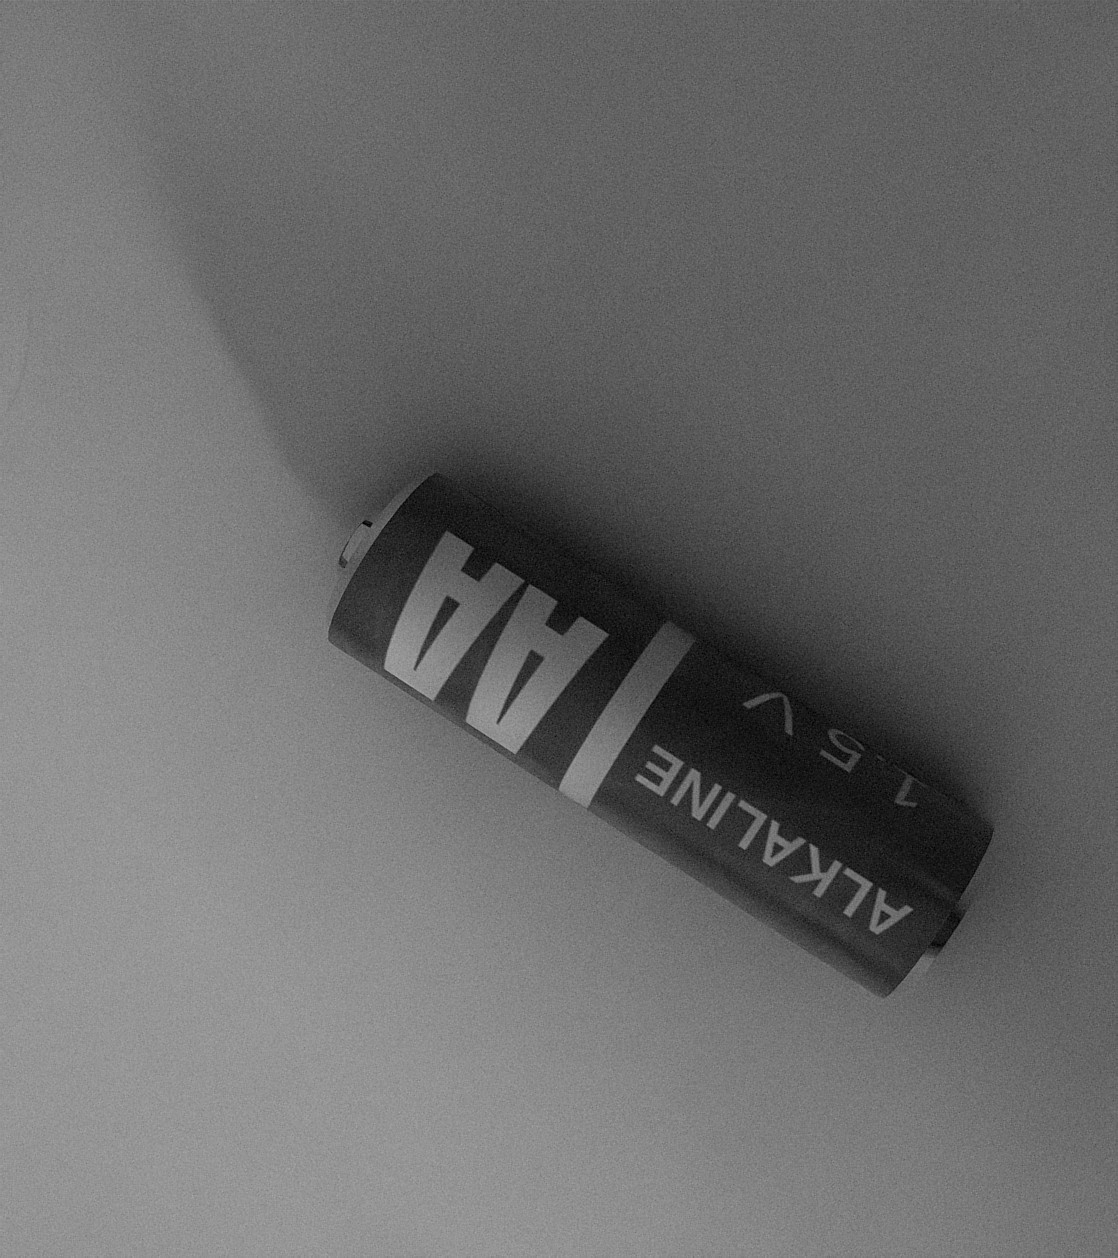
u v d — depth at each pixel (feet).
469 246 0.526
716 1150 0.550
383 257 0.531
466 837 0.551
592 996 0.551
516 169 0.520
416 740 0.549
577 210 0.519
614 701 0.487
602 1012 0.551
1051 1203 0.534
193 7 0.531
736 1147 0.549
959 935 0.528
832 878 0.482
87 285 0.549
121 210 0.543
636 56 0.510
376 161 0.527
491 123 0.520
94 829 0.573
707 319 0.517
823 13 0.499
